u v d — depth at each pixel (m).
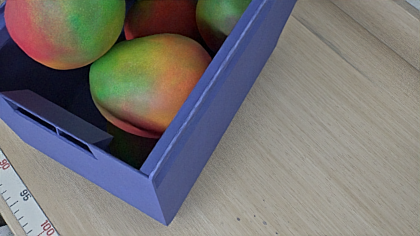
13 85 0.419
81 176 0.496
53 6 0.289
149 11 0.488
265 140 0.518
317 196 0.487
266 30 0.436
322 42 0.584
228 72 0.367
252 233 0.468
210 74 0.335
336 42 0.584
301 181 0.495
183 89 0.354
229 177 0.496
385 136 0.521
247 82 0.485
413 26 0.525
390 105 0.541
